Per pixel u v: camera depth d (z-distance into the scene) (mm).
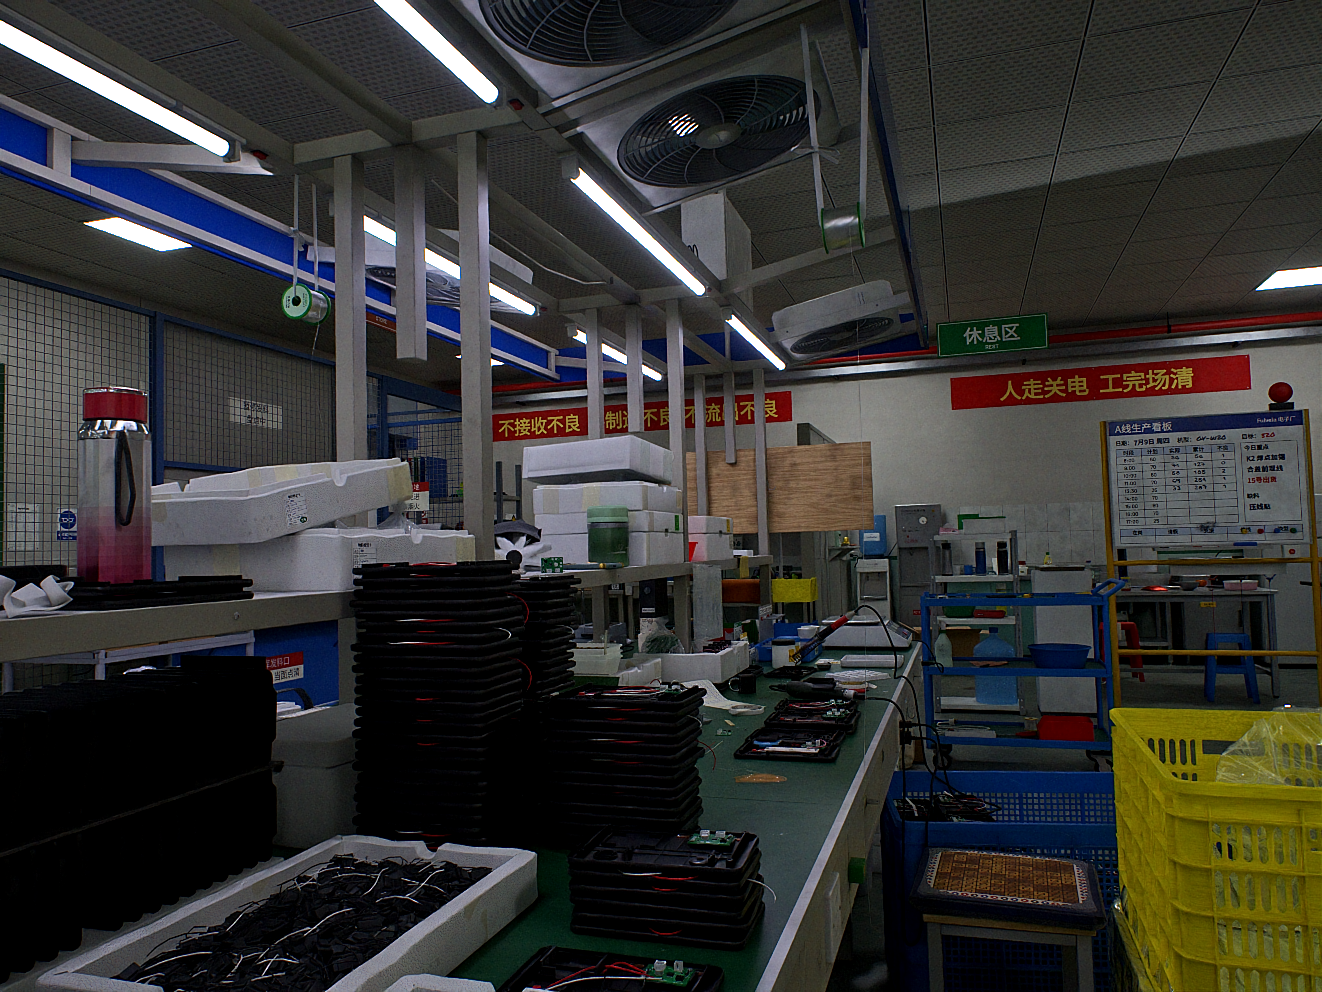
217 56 3703
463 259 1625
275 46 1342
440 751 1152
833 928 1164
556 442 10630
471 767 1146
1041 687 5973
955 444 9245
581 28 1380
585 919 967
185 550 1336
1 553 3635
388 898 951
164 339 4001
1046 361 9009
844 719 2019
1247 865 1291
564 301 2882
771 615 3573
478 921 939
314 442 4899
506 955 925
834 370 9487
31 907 863
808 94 1462
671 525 2596
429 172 4886
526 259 6390
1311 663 7665
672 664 2561
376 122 1586
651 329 8542
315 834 1273
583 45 1421
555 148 1709
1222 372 8524
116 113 4151
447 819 1151
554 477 2566
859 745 1835
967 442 9210
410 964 824
